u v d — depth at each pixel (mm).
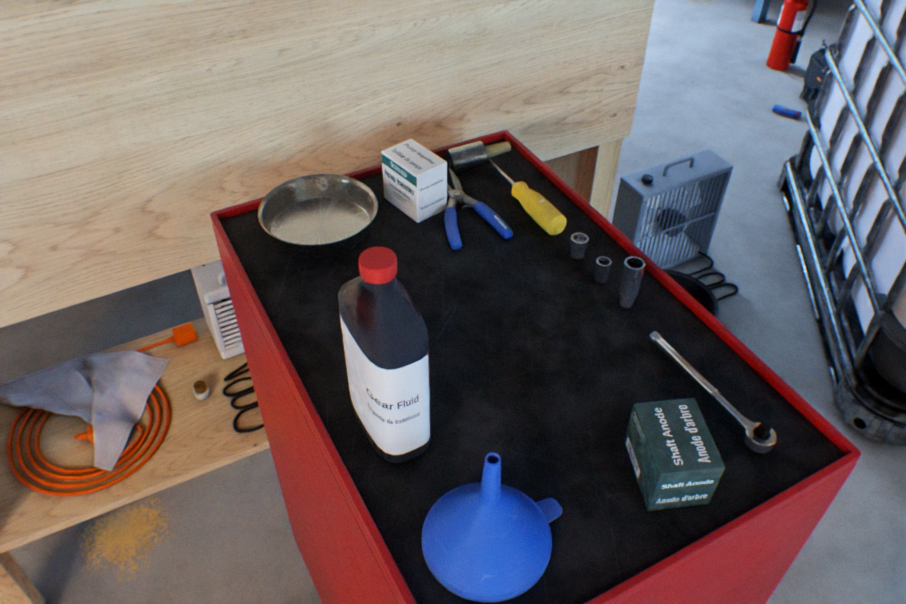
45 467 1503
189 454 1532
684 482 674
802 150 2556
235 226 1004
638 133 3019
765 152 2933
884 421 1870
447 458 743
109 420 1554
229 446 1547
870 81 2083
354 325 651
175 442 1552
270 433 1258
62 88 926
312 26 1034
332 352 842
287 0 995
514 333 867
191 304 2282
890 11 1993
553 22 1225
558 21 1228
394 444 712
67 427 1575
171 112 1014
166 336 1769
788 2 3253
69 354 2128
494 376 820
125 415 1587
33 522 1413
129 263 1125
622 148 2937
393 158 988
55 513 1428
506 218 1022
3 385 1653
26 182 976
